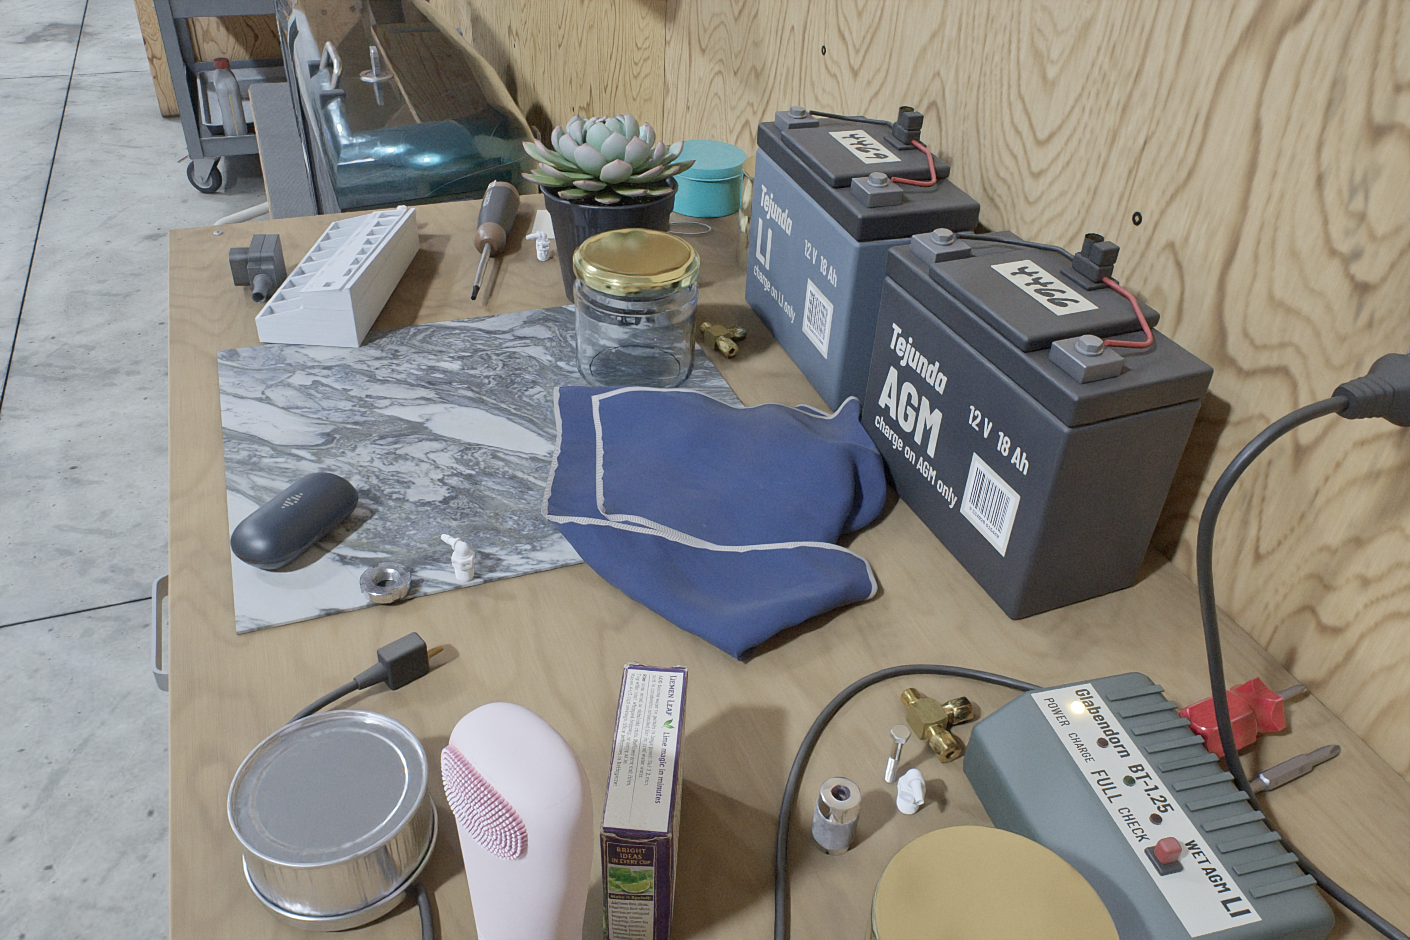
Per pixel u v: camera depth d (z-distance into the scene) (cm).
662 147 81.2
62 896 142.0
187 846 47.0
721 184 101.0
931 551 65.3
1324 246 52.5
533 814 33.4
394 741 46.3
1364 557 53.5
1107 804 44.7
